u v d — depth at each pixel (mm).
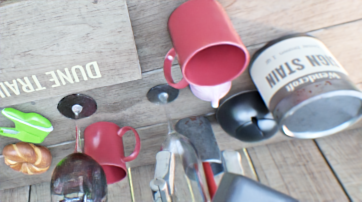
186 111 645
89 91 606
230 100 588
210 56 483
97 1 448
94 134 654
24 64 534
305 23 492
